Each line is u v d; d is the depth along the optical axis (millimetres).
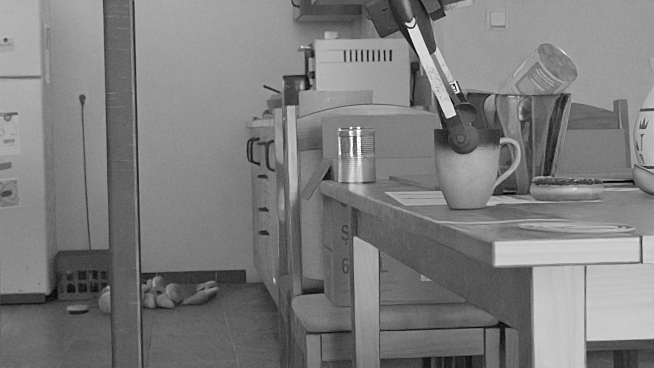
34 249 7005
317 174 3237
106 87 1677
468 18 5192
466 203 1833
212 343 5642
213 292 7017
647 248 1370
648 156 2322
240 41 7796
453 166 1823
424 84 5573
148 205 7777
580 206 1862
